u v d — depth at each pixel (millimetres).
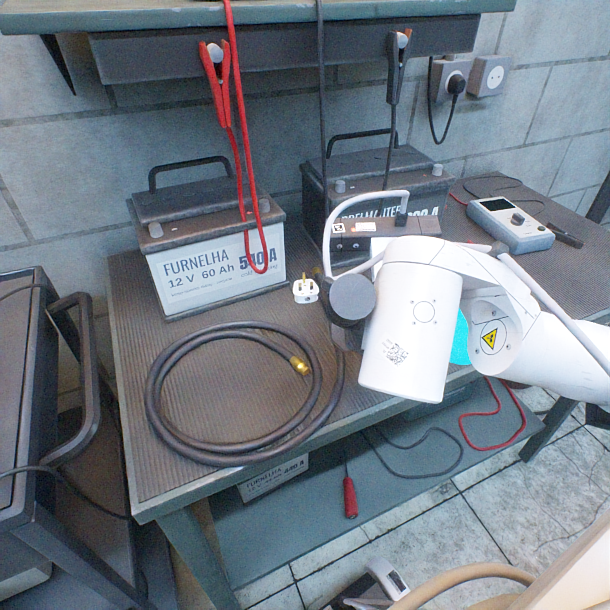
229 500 1084
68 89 676
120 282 792
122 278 801
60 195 770
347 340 451
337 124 927
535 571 1166
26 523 417
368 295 286
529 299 312
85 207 803
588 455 1437
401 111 979
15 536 430
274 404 587
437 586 170
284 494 1099
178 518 568
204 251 657
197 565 703
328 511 1067
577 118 1269
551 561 1185
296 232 940
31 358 546
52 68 650
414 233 422
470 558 1188
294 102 853
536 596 65
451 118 977
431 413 1298
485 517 1274
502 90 1016
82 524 772
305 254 874
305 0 538
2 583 637
